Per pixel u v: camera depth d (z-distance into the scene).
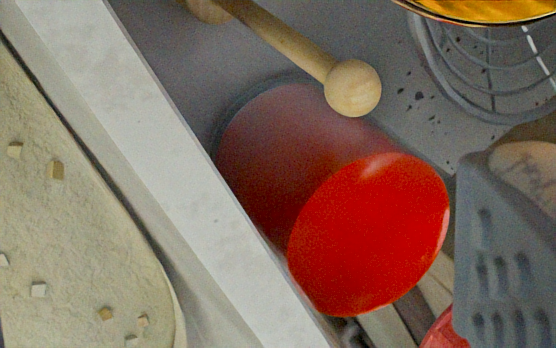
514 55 0.348
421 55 0.285
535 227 0.055
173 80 0.293
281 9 0.298
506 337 0.059
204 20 0.261
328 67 0.199
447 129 0.350
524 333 0.057
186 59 0.292
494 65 0.318
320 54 0.205
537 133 0.426
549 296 0.052
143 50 0.284
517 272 0.056
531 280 0.055
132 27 0.279
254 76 0.305
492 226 0.063
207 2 0.258
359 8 0.310
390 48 0.323
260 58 0.303
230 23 0.293
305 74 0.313
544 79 0.330
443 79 0.292
